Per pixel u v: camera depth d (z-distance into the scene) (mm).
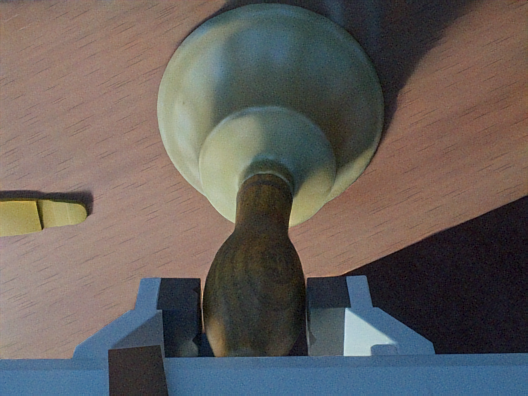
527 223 1575
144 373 185
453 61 352
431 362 193
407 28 347
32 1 345
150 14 346
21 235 386
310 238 384
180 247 387
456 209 377
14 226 381
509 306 1644
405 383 187
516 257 1603
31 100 362
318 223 381
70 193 378
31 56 354
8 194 379
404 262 1611
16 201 376
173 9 346
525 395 183
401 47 350
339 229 382
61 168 373
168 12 346
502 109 359
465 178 372
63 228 385
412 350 210
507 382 187
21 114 364
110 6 345
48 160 372
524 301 1639
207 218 381
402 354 208
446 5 343
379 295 1640
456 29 347
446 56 351
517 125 362
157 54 353
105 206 380
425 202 376
